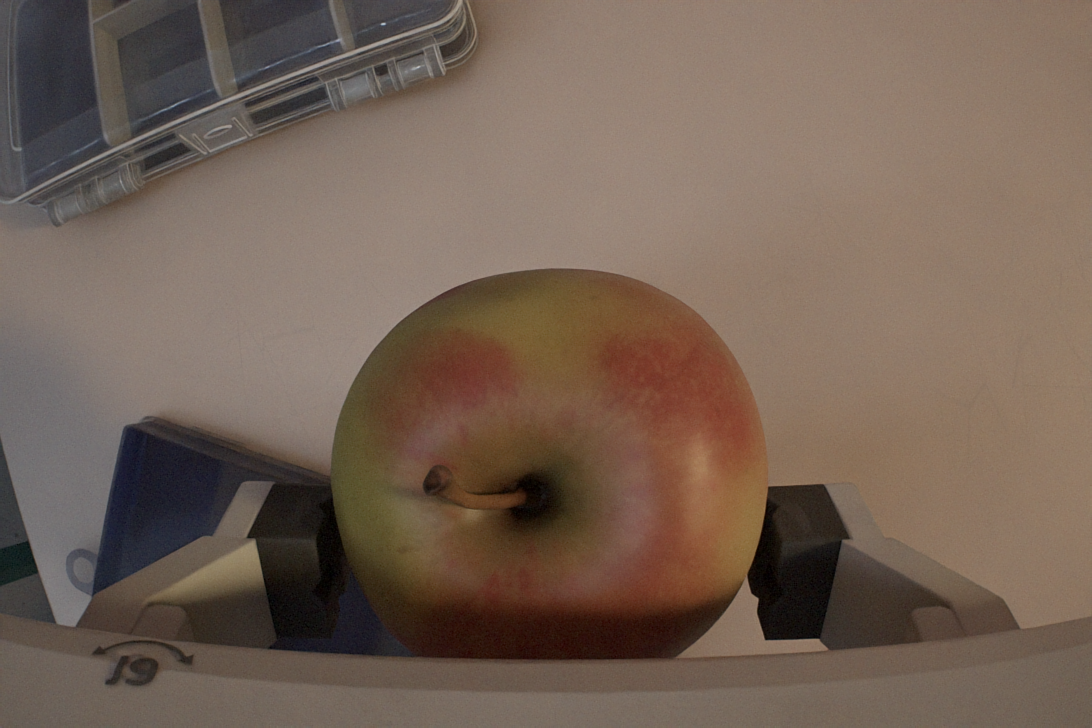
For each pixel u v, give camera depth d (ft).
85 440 0.918
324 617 0.396
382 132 0.902
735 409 0.359
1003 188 0.868
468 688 0.257
